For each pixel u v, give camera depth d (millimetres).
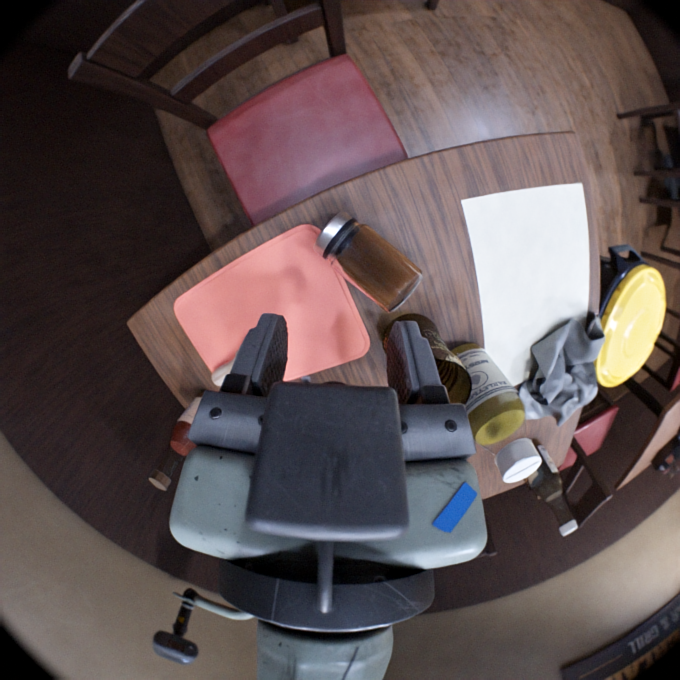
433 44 506
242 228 949
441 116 687
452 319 298
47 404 238
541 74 467
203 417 69
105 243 460
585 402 264
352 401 54
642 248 750
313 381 353
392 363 131
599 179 659
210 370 358
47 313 275
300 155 433
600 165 620
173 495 461
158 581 279
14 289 187
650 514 464
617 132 479
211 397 75
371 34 507
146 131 609
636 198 627
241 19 425
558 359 290
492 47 455
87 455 292
